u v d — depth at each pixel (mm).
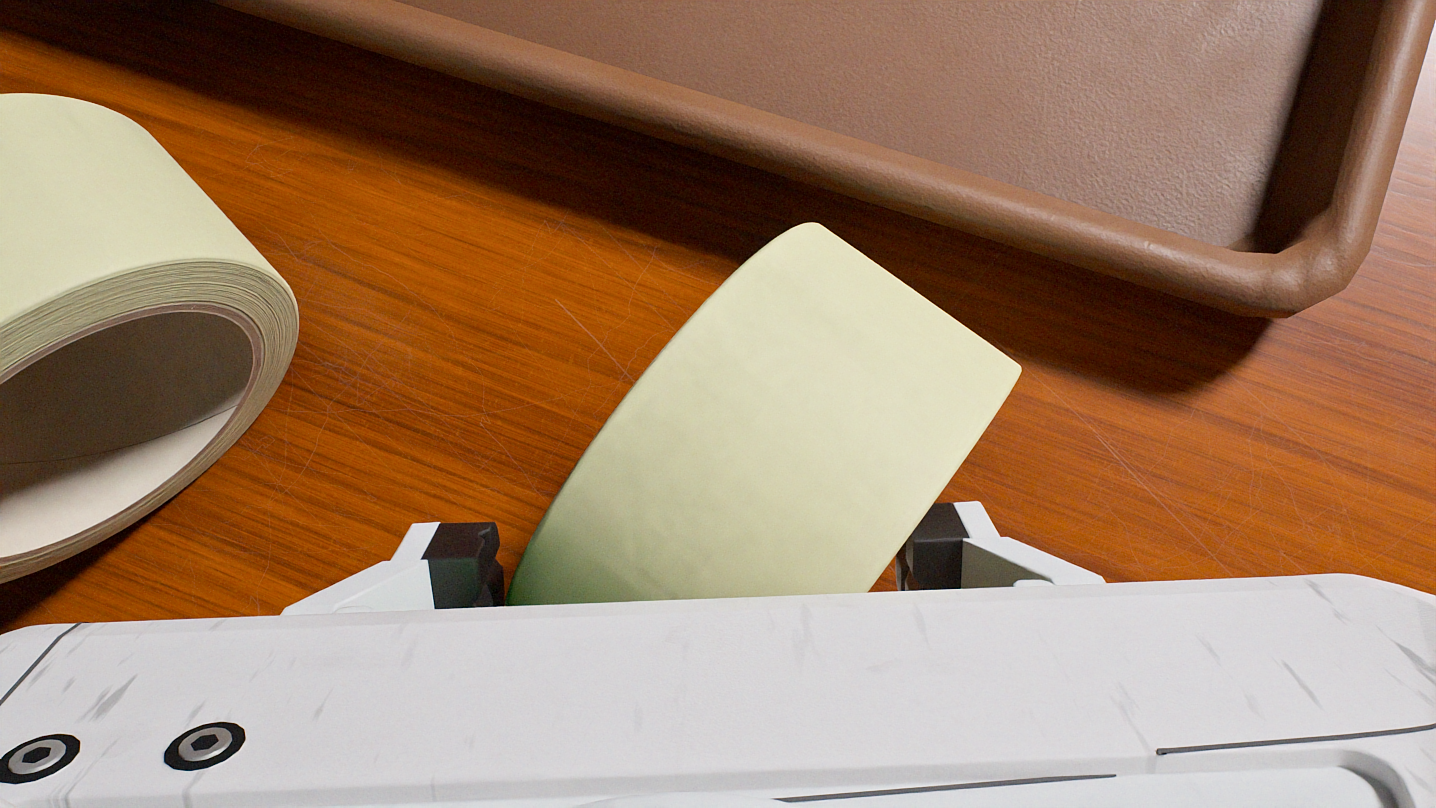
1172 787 113
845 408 179
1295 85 280
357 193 299
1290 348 273
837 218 288
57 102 228
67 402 280
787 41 292
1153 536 270
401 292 294
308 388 293
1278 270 253
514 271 293
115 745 123
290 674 134
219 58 309
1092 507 272
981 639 136
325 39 307
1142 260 255
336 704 128
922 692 126
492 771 116
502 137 298
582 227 293
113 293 209
